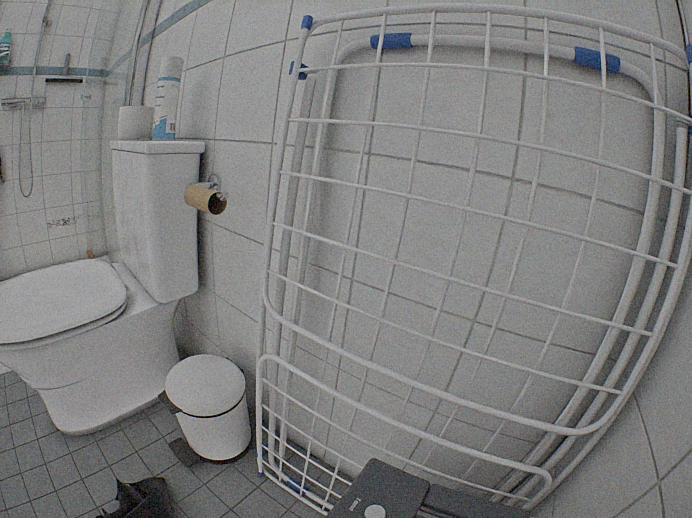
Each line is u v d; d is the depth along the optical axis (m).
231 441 0.530
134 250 0.626
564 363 0.286
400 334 0.420
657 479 0.065
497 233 0.325
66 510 0.192
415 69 0.343
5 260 0.846
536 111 0.273
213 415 0.479
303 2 0.415
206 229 0.666
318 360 0.527
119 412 0.539
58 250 1.178
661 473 0.065
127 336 0.526
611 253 0.245
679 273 0.143
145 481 0.378
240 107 0.533
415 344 0.409
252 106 0.514
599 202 0.249
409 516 0.167
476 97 0.309
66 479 0.272
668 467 0.062
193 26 0.610
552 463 0.225
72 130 1.123
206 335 0.782
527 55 0.263
